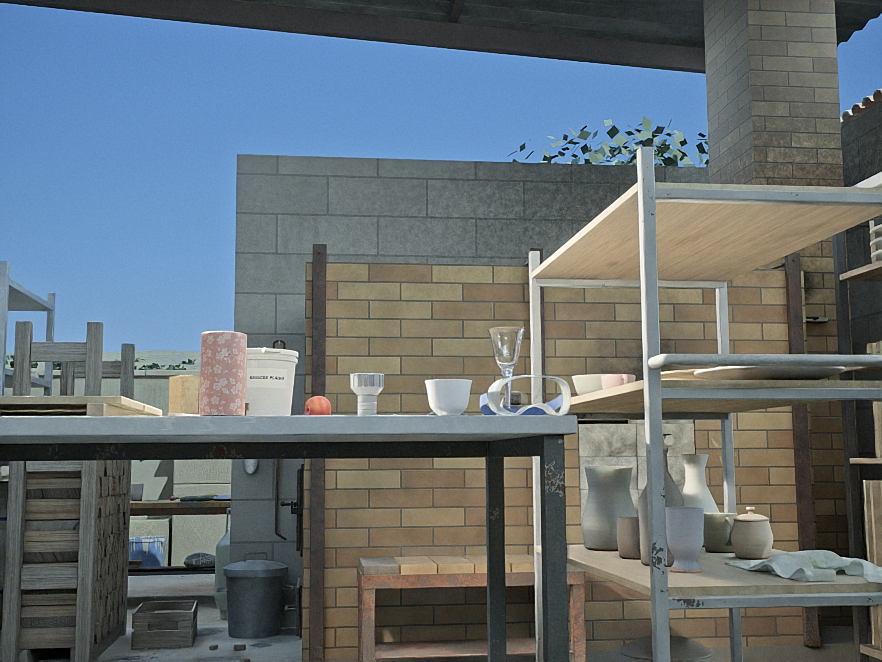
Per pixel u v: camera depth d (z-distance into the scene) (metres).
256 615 4.698
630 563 2.298
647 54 5.644
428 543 3.750
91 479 4.123
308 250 5.215
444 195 5.337
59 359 4.180
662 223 2.228
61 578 4.082
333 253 5.229
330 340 3.793
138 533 7.825
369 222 5.271
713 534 2.540
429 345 3.837
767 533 2.371
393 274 3.852
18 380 4.134
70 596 4.133
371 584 3.332
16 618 4.029
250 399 2.337
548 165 5.426
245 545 5.006
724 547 2.530
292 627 4.988
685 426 3.928
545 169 5.421
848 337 3.922
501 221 5.358
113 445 2.454
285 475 5.069
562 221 5.399
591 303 3.933
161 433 1.845
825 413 4.418
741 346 3.987
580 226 5.408
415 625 3.710
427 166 5.344
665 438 3.868
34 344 4.175
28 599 4.115
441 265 3.879
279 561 5.017
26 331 4.160
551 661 1.902
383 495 3.750
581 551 2.606
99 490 4.239
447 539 3.760
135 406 2.070
